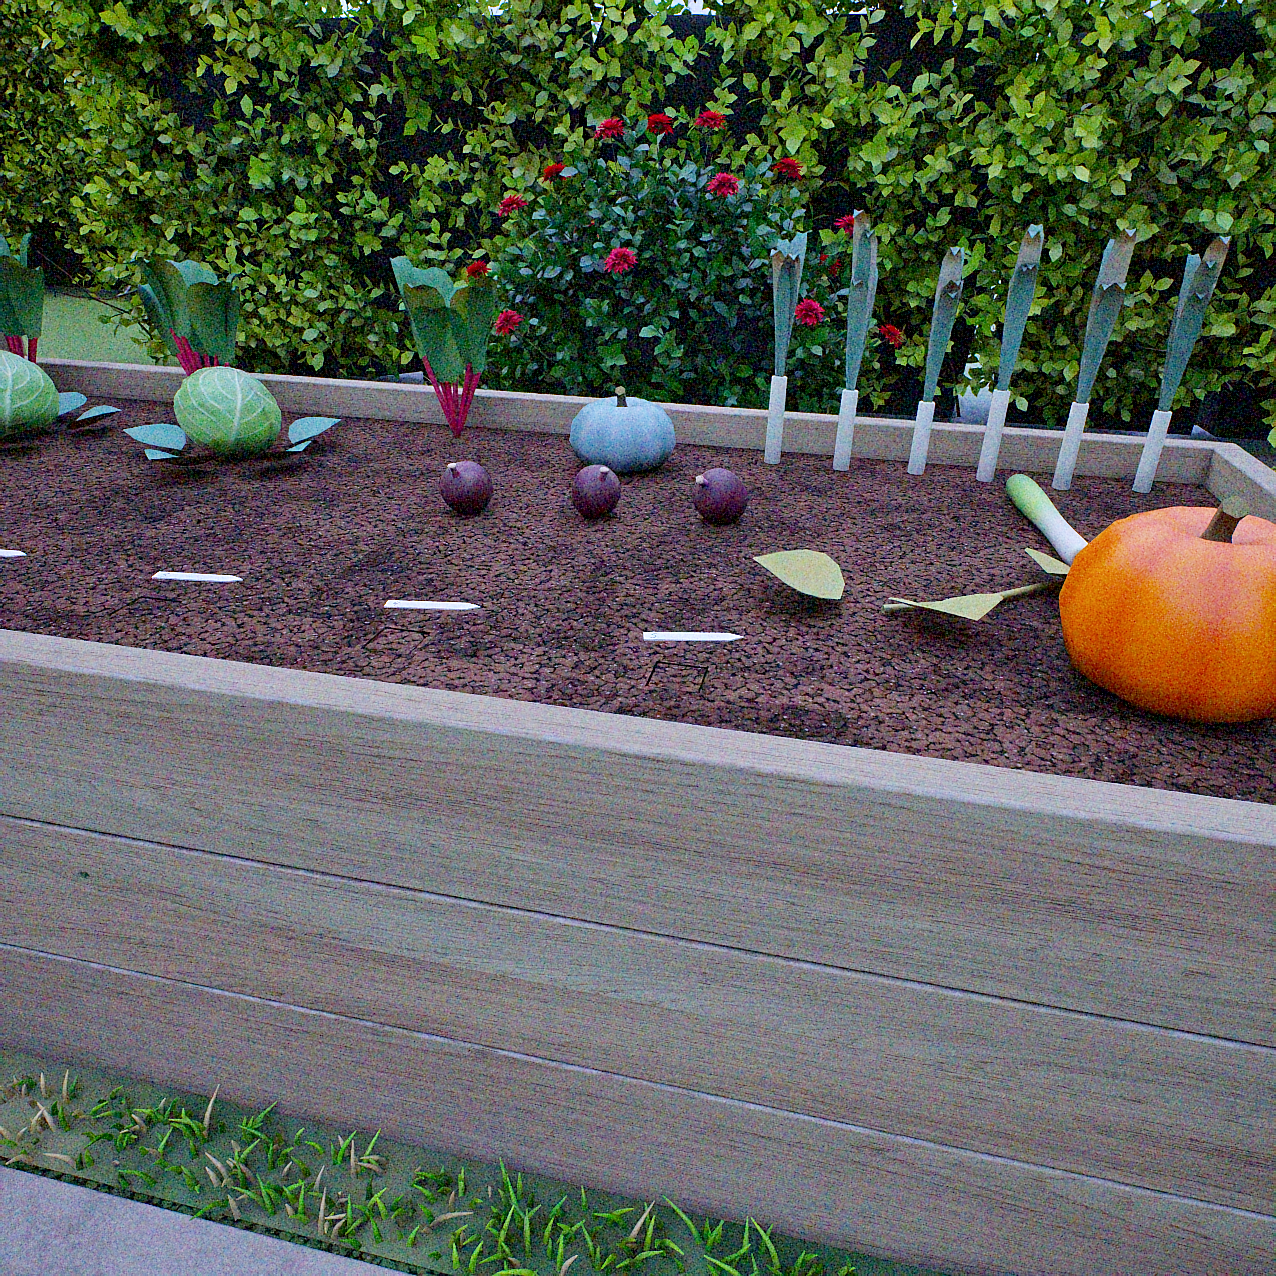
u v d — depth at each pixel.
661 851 0.652
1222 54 3.101
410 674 0.825
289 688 0.680
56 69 6.146
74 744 0.737
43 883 0.828
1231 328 3.091
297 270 3.871
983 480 1.423
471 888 0.711
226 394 1.352
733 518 1.203
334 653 0.858
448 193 3.729
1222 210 2.910
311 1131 0.896
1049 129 2.870
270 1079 0.887
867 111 3.079
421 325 1.466
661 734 0.636
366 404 1.692
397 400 1.675
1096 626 0.769
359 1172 0.858
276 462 1.424
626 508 1.264
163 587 0.985
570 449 1.537
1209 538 0.761
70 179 6.536
